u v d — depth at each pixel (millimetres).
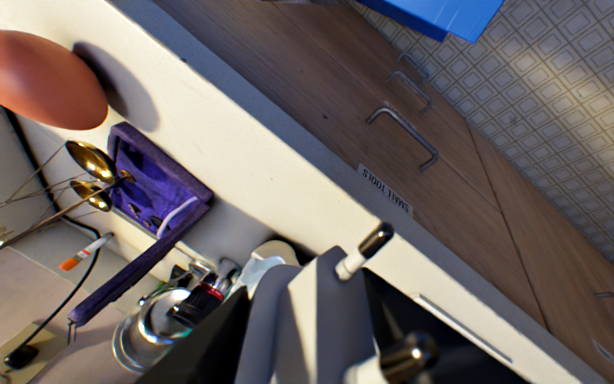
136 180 264
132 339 305
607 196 974
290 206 218
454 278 208
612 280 773
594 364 307
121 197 306
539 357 235
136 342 302
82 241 512
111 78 192
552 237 595
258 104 183
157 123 208
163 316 322
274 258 267
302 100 247
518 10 732
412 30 849
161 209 289
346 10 678
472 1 234
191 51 171
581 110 830
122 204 321
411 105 507
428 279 217
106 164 201
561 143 912
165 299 340
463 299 218
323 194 194
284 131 183
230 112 173
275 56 267
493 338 241
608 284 690
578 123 856
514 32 765
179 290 362
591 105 813
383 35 888
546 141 925
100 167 226
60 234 499
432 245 218
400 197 254
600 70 753
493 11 234
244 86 185
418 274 217
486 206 420
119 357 292
